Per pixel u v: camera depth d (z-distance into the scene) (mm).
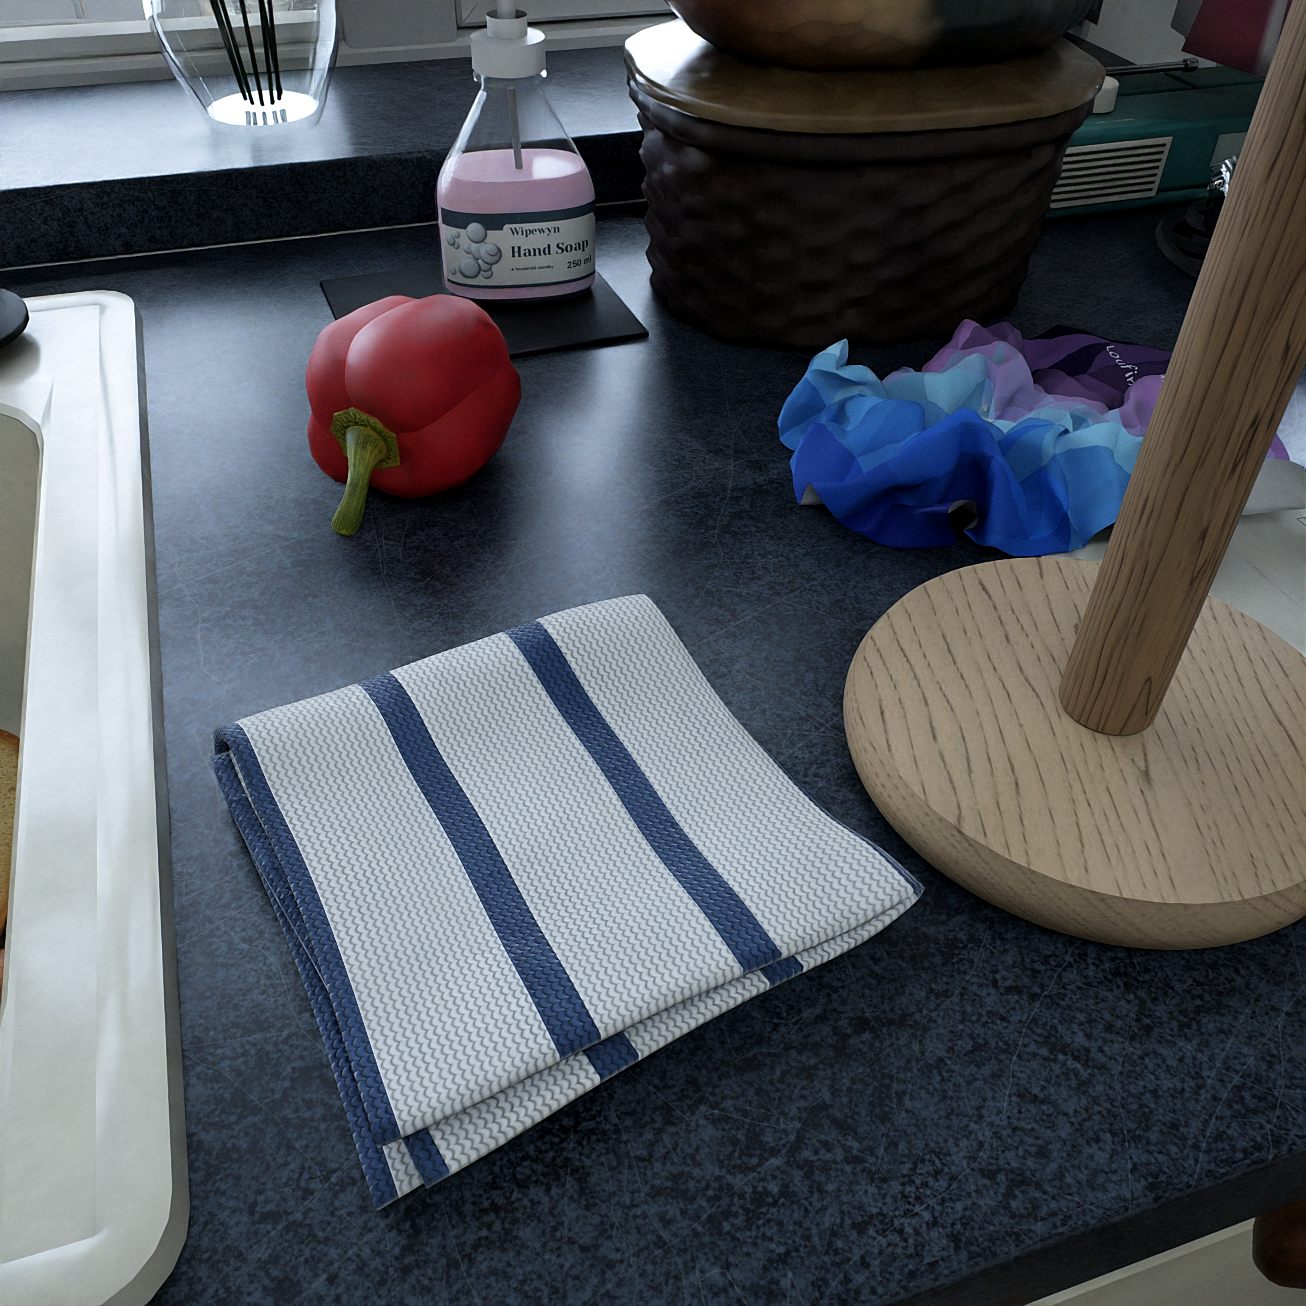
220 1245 262
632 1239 265
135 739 363
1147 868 317
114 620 404
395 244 659
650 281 616
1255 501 464
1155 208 720
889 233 537
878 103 497
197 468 490
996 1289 275
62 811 344
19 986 301
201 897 331
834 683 401
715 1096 291
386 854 324
